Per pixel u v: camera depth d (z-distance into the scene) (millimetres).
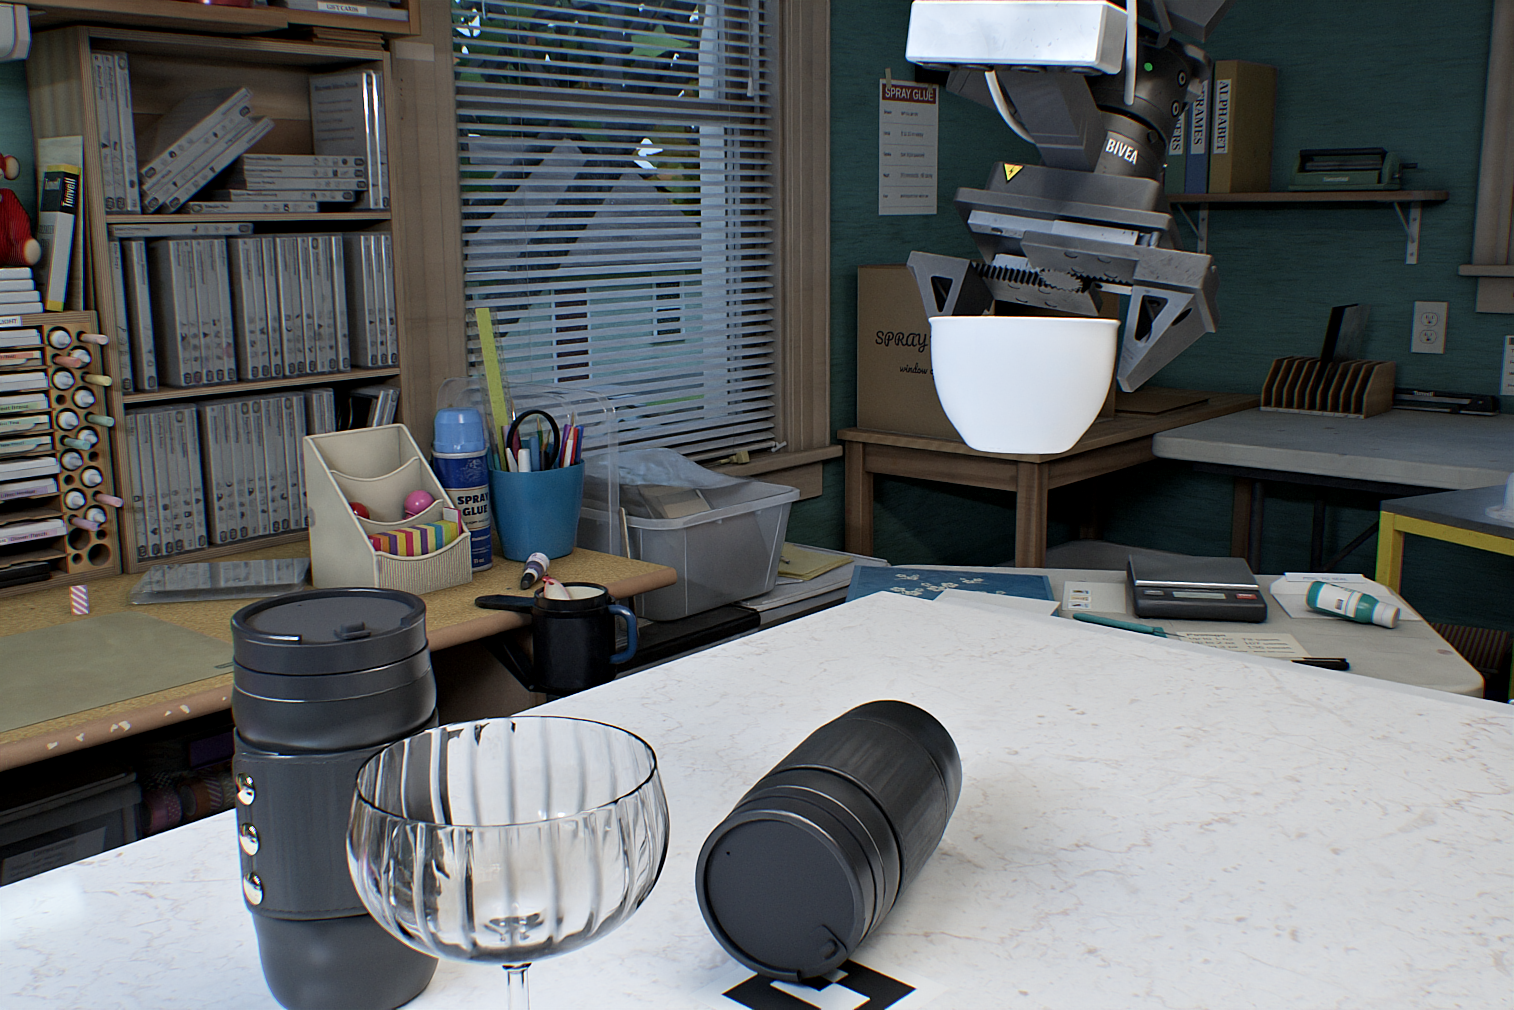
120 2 1636
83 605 1650
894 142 3147
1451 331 3303
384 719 573
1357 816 787
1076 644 1099
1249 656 1076
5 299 1691
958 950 650
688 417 2790
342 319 2015
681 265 2736
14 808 1481
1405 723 927
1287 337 3549
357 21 1974
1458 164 3241
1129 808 800
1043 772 852
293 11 1903
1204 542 3770
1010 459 2827
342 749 569
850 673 1036
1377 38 3311
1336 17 3361
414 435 2280
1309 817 787
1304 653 1600
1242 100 3335
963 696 985
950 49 628
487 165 2385
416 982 607
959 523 3527
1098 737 907
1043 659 1064
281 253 1934
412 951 601
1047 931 666
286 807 568
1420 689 1000
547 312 2500
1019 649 1088
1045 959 641
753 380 2944
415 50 2203
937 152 3272
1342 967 632
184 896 707
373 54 1998
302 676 562
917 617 1175
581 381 2590
